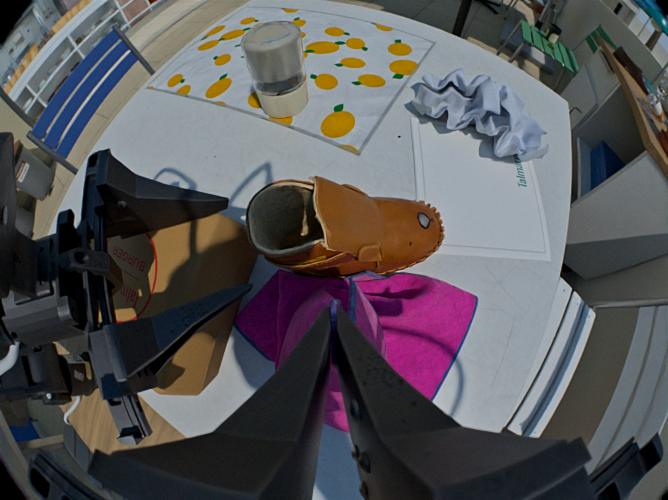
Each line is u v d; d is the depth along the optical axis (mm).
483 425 206
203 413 210
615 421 258
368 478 50
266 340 219
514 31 1051
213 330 180
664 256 407
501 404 211
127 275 150
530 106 306
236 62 321
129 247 155
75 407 221
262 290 231
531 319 232
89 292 86
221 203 150
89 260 86
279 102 259
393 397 52
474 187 266
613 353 536
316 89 299
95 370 70
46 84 1086
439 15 1505
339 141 277
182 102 304
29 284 56
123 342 79
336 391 134
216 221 160
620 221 503
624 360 467
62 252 74
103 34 1591
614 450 208
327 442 206
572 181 880
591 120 580
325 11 363
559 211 262
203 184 268
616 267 653
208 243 157
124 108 313
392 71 310
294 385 55
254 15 366
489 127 252
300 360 64
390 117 288
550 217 260
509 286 240
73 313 72
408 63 316
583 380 625
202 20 1548
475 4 1657
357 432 60
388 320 211
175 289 148
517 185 268
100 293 97
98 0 945
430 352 224
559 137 293
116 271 108
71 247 91
